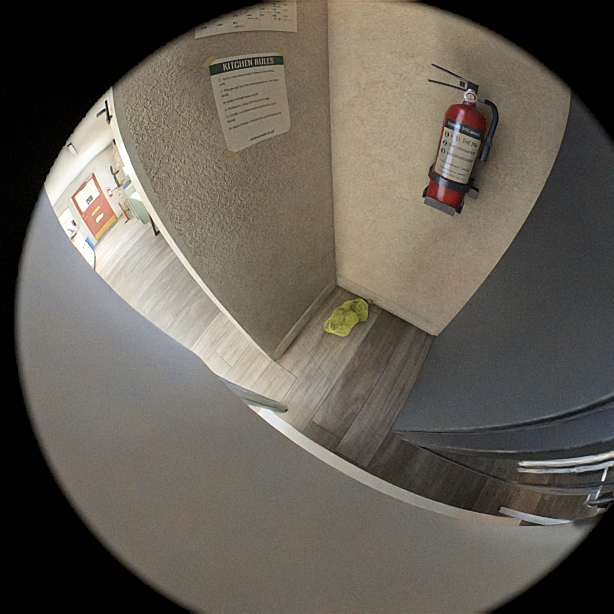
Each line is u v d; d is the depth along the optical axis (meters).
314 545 0.061
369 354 1.104
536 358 0.205
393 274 0.975
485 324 0.473
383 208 0.710
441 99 0.267
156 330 0.226
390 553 0.071
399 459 0.836
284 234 0.668
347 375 1.051
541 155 0.211
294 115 0.372
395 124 0.409
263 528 0.058
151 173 0.194
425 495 0.726
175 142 0.193
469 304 0.716
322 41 0.165
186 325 1.197
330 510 0.115
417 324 1.158
